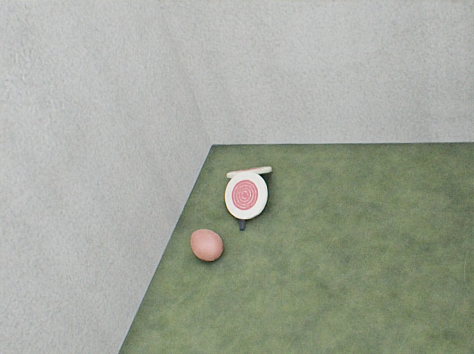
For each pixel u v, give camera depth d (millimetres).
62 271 1036
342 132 1496
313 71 1389
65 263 1043
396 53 1322
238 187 1382
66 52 1043
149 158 1301
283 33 1335
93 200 1116
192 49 1404
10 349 923
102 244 1143
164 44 1359
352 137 1502
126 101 1217
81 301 1085
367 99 1417
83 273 1090
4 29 909
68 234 1050
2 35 906
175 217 1410
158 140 1336
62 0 1033
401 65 1340
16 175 934
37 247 978
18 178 938
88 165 1102
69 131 1052
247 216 1364
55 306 1019
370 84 1387
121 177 1202
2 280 907
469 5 1220
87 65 1098
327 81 1402
